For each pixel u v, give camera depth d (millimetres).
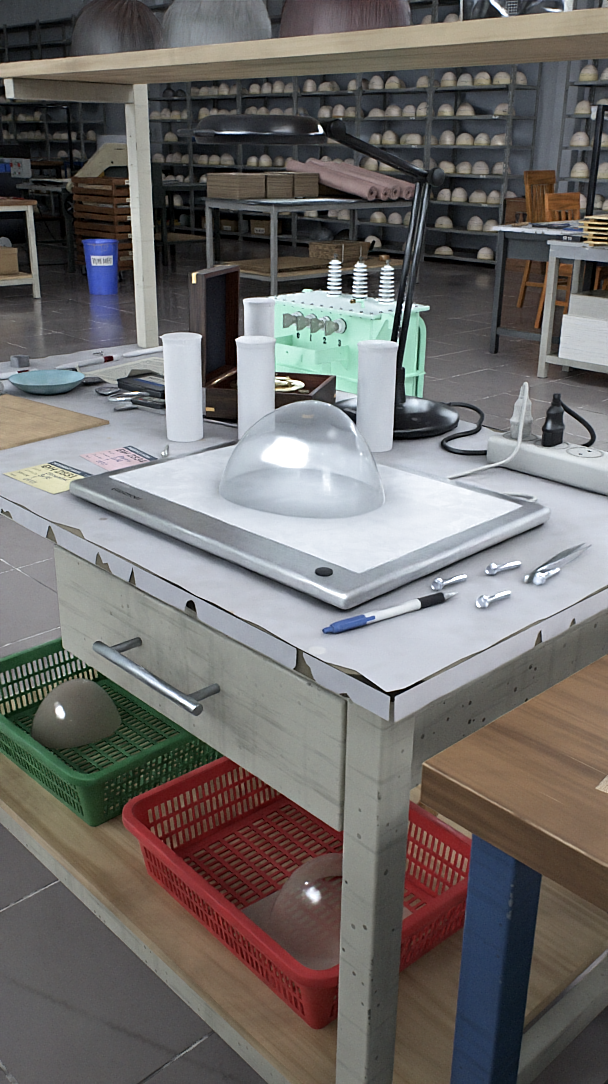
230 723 940
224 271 1437
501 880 720
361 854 835
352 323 3704
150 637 1009
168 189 9992
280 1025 1212
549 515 1042
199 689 965
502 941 736
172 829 1554
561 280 7937
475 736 746
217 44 1228
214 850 1508
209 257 8449
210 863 1477
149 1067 1363
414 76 11060
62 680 1913
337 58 1159
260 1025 1212
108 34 1499
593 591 896
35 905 1648
